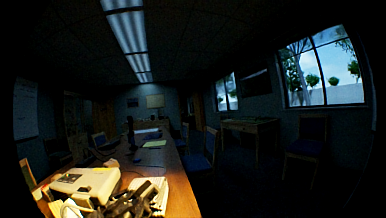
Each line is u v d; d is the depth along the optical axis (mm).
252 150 2378
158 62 2807
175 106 4820
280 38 1390
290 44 1238
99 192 236
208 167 1071
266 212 729
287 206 685
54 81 1463
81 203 176
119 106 4128
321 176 796
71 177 263
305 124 1177
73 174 290
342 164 582
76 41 1049
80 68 1879
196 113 5829
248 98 2505
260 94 2119
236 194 1130
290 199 754
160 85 4642
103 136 1859
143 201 153
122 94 4167
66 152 1439
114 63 2270
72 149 1741
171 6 1086
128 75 3274
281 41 1415
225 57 2933
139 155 874
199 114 5413
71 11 498
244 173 1555
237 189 1220
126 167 640
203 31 1735
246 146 2705
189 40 1994
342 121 672
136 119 4337
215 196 1059
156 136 1638
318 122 987
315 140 1085
